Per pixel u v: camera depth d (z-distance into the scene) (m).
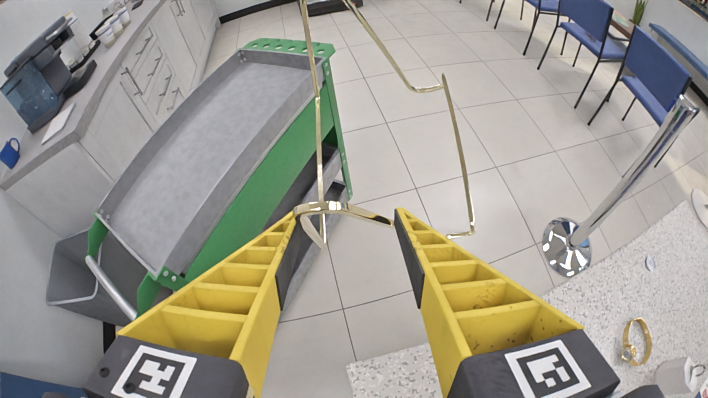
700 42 1.400
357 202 1.462
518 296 0.086
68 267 0.904
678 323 0.210
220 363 0.060
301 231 0.160
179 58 1.659
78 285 0.935
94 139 0.781
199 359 0.060
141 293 0.502
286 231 0.139
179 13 1.655
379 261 1.299
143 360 0.055
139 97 1.128
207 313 0.078
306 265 1.193
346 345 1.125
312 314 1.207
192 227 0.572
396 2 2.652
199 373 0.056
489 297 0.092
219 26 2.820
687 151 1.356
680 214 0.291
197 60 1.988
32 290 0.712
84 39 1.093
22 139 0.754
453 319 0.076
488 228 1.313
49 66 0.699
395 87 1.875
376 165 1.563
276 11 2.828
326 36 2.339
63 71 0.794
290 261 0.128
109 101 0.884
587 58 2.024
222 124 0.787
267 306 0.091
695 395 0.142
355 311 1.197
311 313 1.209
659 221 0.297
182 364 0.057
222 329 0.078
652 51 0.825
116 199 0.676
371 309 1.194
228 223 0.679
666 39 1.750
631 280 0.267
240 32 2.652
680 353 0.187
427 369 0.269
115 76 0.925
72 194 0.825
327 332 1.161
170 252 0.531
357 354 1.101
